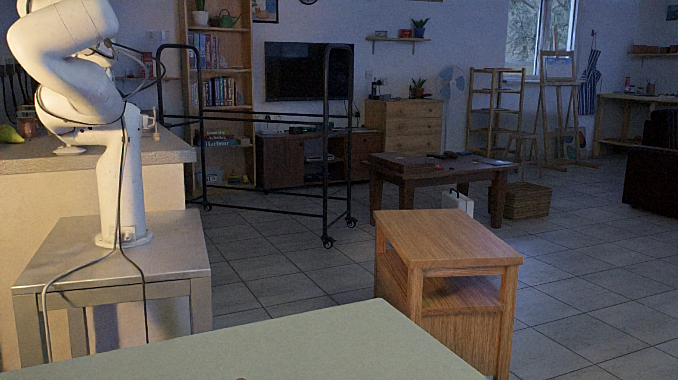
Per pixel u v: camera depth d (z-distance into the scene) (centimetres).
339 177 523.8
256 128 511.5
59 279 102.4
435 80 586.4
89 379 45.3
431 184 362.6
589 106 689.0
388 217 220.0
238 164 509.1
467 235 198.0
